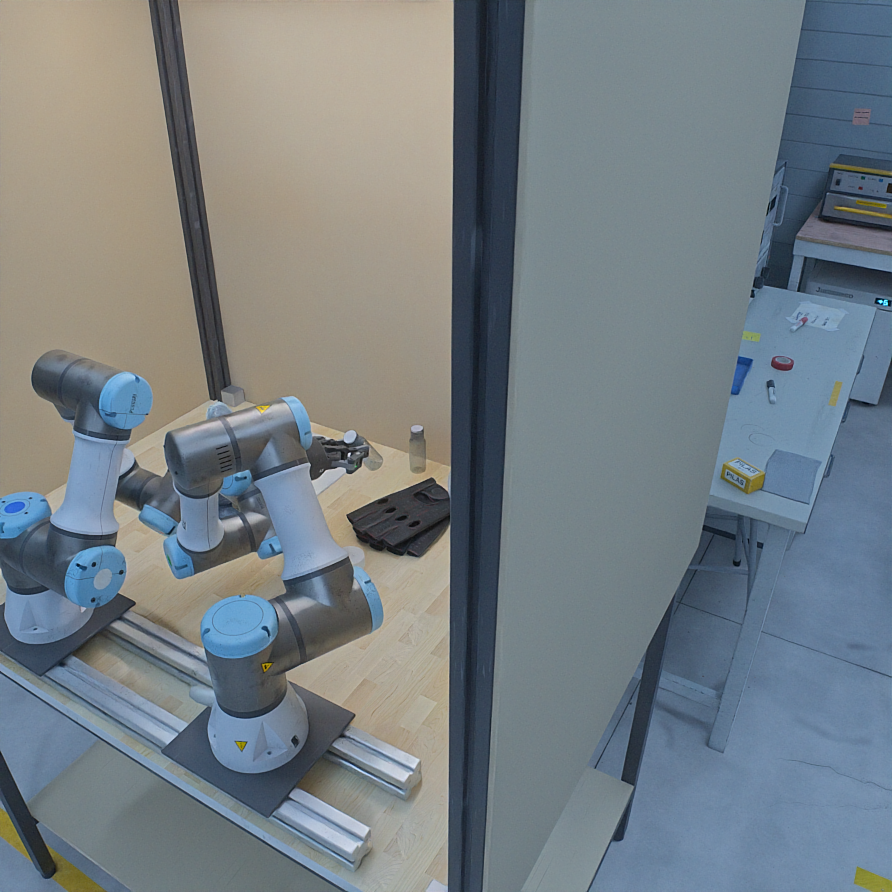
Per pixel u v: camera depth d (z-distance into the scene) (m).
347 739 1.057
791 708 2.251
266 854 1.639
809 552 2.850
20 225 1.385
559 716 0.830
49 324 1.491
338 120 1.436
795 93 3.894
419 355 1.589
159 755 1.069
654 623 1.241
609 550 0.821
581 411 0.608
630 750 1.737
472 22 0.393
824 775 2.059
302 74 1.429
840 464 3.347
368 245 1.530
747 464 1.792
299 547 0.997
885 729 2.182
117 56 1.457
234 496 1.187
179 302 1.761
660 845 1.898
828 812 1.966
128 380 1.035
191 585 1.363
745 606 2.612
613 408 0.686
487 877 0.758
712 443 1.264
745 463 1.796
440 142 1.354
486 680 0.621
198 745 1.029
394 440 1.731
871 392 3.714
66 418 1.124
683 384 0.929
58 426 1.570
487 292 0.472
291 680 1.186
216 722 0.992
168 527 1.181
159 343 1.743
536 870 1.614
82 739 2.147
